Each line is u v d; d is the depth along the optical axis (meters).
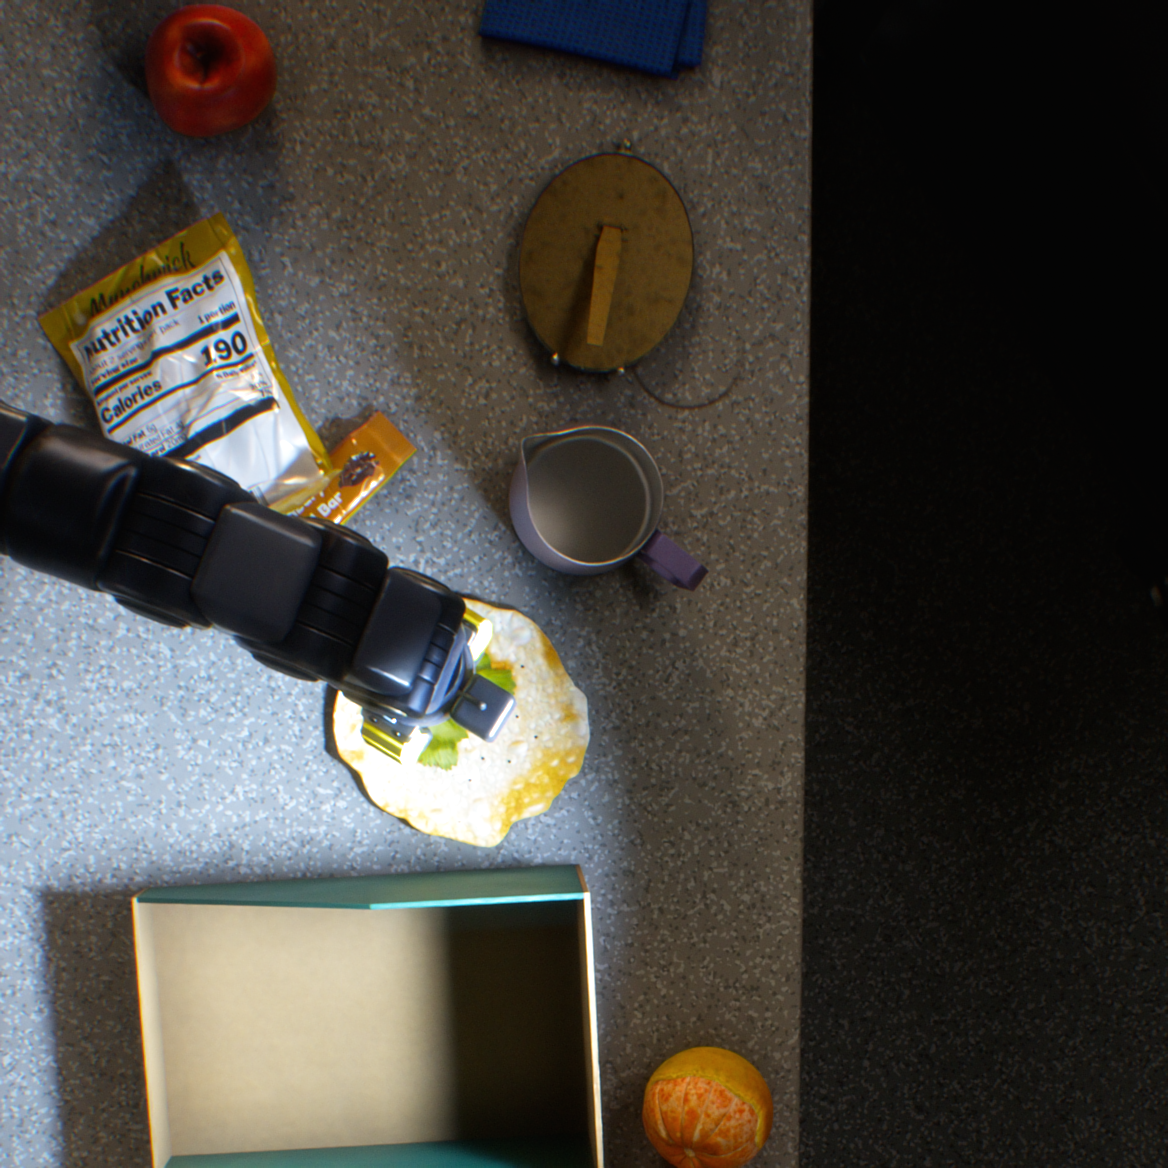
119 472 0.838
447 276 1.294
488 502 1.314
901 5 1.984
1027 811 2.293
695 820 1.350
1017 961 2.313
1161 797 2.304
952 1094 2.326
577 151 1.291
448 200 1.288
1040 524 2.255
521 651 1.322
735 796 1.350
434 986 1.346
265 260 1.283
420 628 0.907
